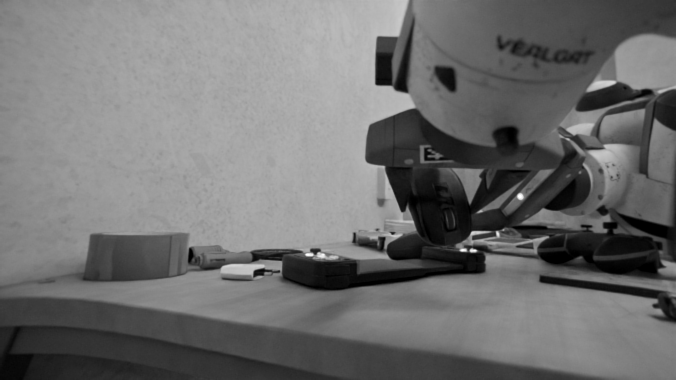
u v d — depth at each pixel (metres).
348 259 0.352
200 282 0.363
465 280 0.401
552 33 0.121
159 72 0.522
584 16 0.116
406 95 1.626
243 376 0.251
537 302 0.298
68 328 0.324
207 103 0.602
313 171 0.892
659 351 0.192
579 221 1.763
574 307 0.281
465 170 1.980
